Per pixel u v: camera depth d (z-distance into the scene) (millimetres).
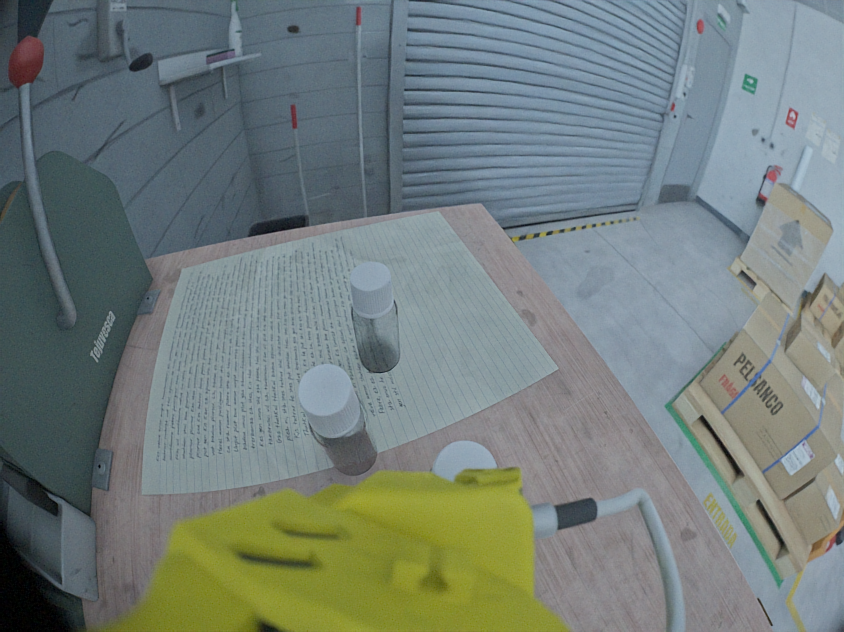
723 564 100
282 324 277
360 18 1138
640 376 1264
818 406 480
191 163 667
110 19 173
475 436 219
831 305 1240
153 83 409
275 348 254
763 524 510
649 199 2861
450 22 1284
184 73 463
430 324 305
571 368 276
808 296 1666
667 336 1473
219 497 136
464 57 1414
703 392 1011
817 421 438
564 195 2247
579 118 1896
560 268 1886
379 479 67
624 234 2338
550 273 1837
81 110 182
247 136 1228
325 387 143
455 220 467
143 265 259
